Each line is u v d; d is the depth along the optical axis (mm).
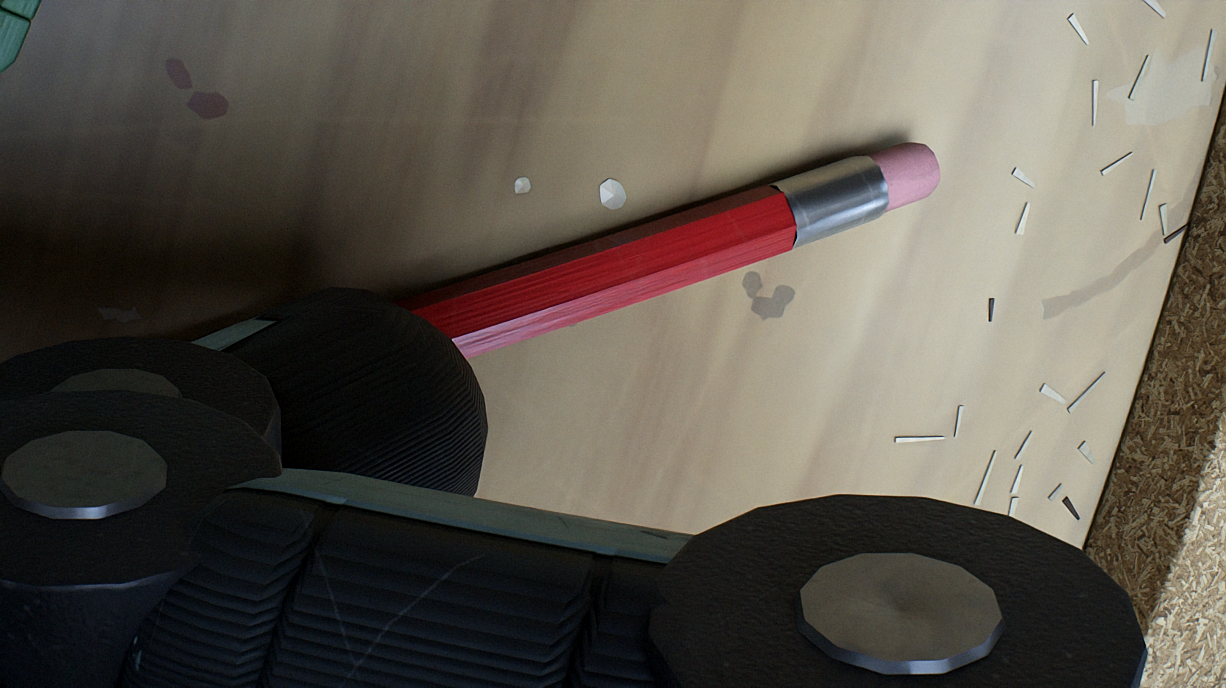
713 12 186
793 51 190
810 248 194
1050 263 207
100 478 86
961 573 76
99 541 81
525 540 81
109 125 166
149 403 95
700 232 181
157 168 168
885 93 195
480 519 83
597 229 185
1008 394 207
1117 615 72
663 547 81
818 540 80
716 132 188
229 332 139
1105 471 215
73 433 90
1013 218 204
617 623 74
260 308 173
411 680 74
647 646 73
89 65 164
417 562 78
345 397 132
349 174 174
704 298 190
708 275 182
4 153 162
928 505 83
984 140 201
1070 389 210
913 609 74
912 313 200
